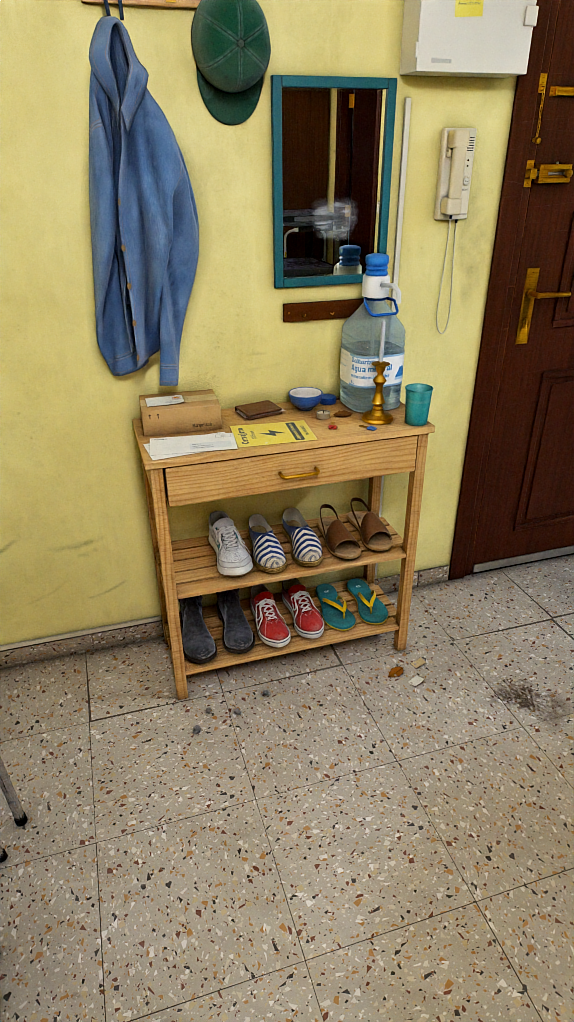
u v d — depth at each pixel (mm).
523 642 2195
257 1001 1268
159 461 1579
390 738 1838
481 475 2332
